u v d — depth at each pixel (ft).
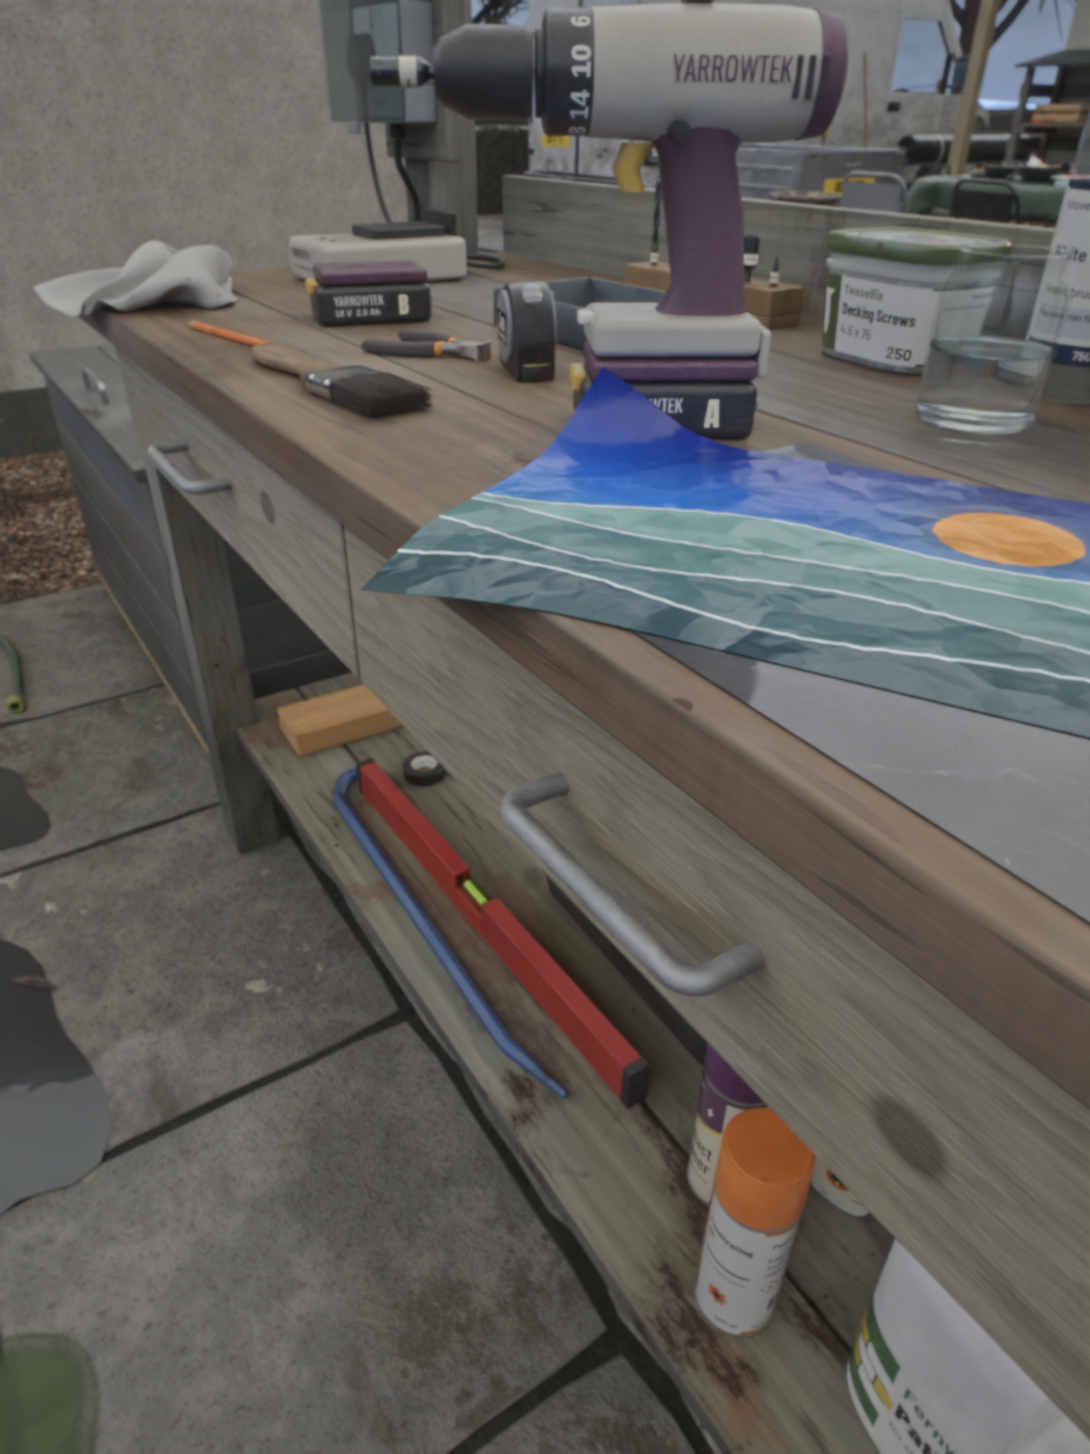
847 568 1.433
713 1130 2.527
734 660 1.193
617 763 1.418
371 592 2.091
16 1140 3.695
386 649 2.117
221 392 2.340
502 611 1.411
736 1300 2.317
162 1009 4.244
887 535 1.546
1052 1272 0.981
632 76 1.659
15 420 10.830
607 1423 2.918
